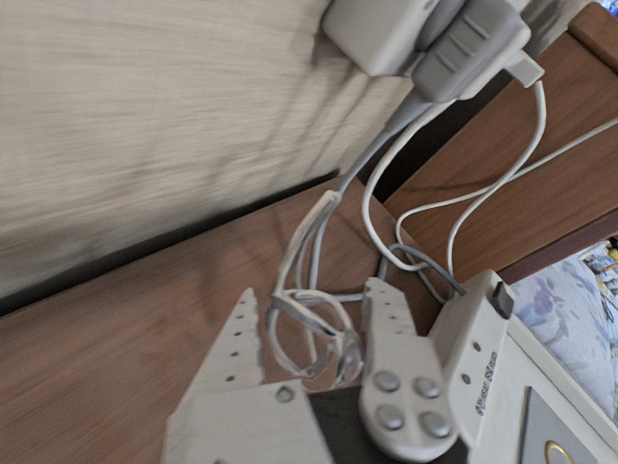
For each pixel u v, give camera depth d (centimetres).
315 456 6.7
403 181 110.6
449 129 82.0
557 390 31.5
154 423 15.4
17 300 17.1
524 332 31.4
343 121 28.2
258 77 15.8
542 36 63.8
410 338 9.6
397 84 29.9
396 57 15.2
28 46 8.6
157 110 13.2
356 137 34.4
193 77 13.1
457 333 23.9
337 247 29.5
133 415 15.2
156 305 18.6
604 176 29.2
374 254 31.8
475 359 22.2
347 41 14.9
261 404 7.7
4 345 14.3
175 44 11.4
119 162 14.1
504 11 13.0
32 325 15.2
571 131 29.5
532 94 30.2
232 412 7.4
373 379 8.2
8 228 12.9
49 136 11.0
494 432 24.0
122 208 16.9
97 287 17.5
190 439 6.8
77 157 12.4
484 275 30.7
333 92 22.5
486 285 29.0
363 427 7.7
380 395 7.7
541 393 29.9
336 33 15.1
